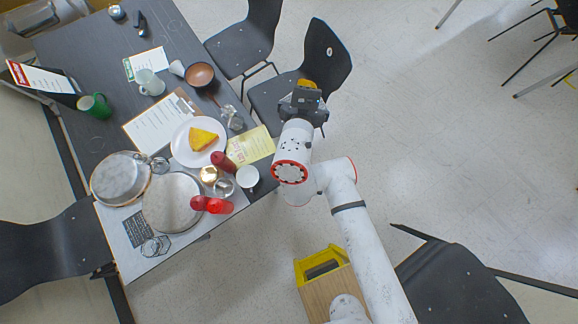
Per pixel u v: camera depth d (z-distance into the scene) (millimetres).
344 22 2044
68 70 1022
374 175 1607
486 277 878
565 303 969
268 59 1931
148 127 925
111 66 1026
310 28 1090
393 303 357
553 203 1531
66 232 1086
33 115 1580
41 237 1022
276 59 1930
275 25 1257
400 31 2002
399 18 2048
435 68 1877
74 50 1057
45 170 1406
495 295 859
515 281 1209
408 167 1621
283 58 1932
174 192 796
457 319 840
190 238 793
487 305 852
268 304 1372
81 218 1108
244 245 1477
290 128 448
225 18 2079
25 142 1394
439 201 1545
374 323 372
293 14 2082
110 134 922
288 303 1372
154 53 1043
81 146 908
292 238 1485
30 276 919
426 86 1826
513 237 1469
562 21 2006
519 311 839
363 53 1935
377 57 1920
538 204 1530
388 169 1619
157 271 1437
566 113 1733
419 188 1574
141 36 1069
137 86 991
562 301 983
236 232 1502
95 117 911
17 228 961
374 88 1827
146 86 911
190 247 1478
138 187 824
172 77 1003
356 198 452
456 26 2009
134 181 811
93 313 1169
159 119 935
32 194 1241
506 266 1418
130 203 834
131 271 764
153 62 1027
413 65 1890
